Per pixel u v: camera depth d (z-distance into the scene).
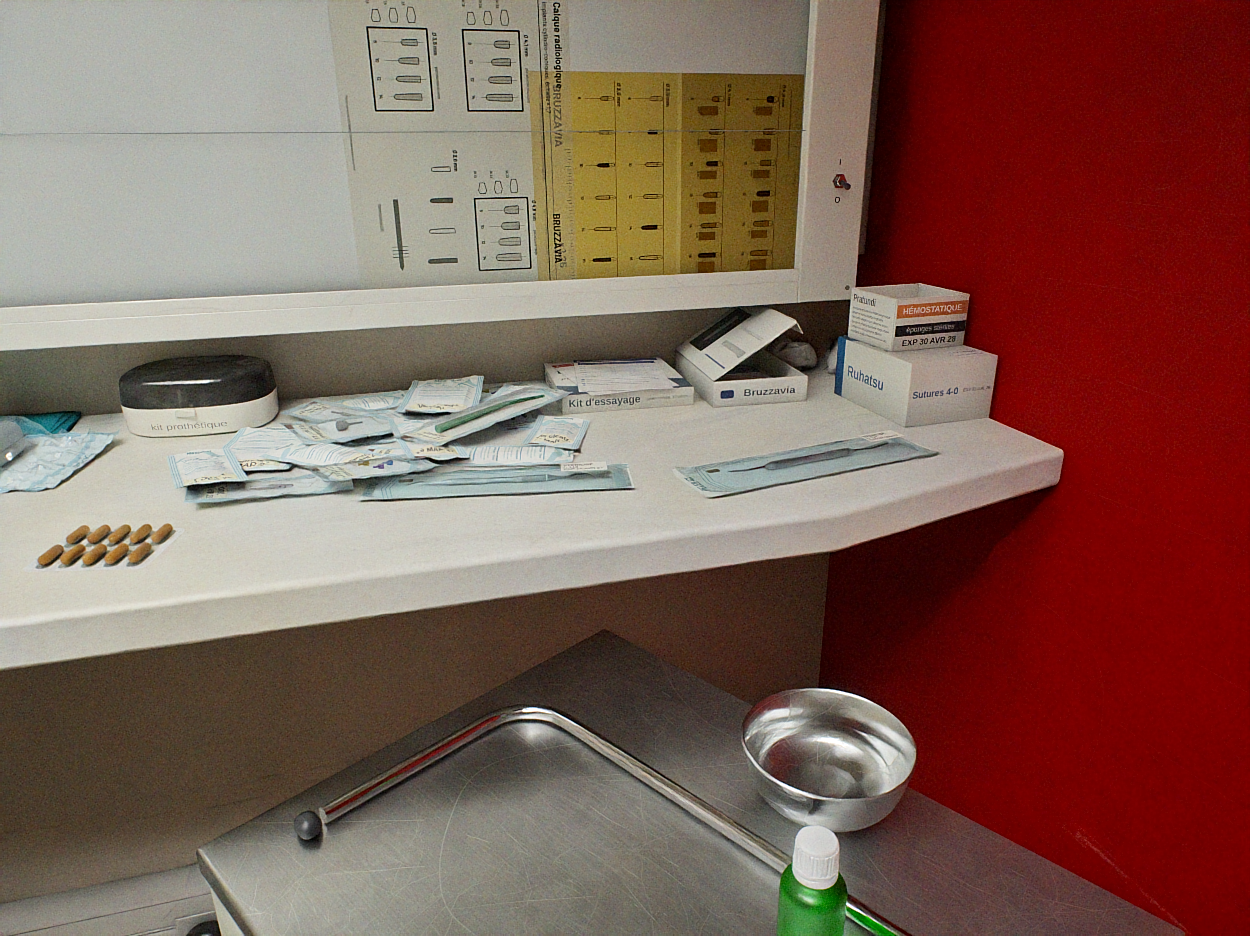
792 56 0.913
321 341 0.989
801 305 1.141
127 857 1.146
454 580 0.602
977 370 0.875
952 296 0.896
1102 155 0.735
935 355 0.879
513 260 0.900
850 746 0.580
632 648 0.726
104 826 1.122
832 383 1.039
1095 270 0.755
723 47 0.891
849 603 1.251
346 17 0.789
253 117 0.796
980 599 0.958
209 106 0.784
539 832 0.531
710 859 0.510
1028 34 0.802
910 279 1.022
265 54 0.782
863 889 0.488
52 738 1.062
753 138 0.931
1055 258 0.798
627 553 0.633
